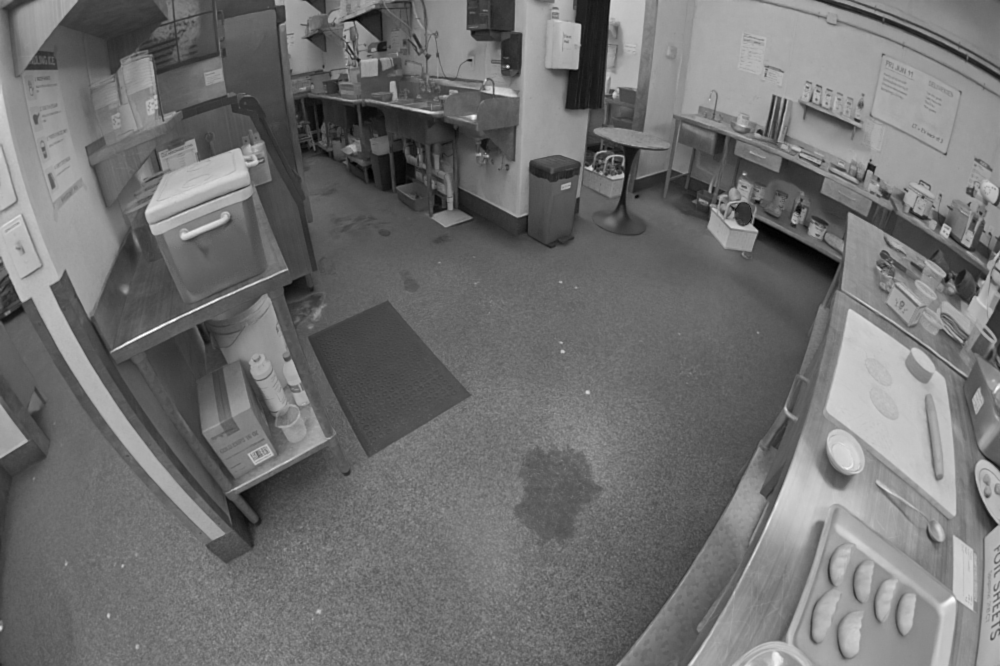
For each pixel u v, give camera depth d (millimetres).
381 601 1014
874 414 493
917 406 487
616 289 2484
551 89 2588
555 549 1191
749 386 1784
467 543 1205
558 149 2927
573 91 2636
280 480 1321
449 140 3348
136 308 716
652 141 2858
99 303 571
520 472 1442
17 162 279
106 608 667
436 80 3145
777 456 643
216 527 933
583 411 1691
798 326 2201
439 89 3096
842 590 287
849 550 306
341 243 2916
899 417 476
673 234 3223
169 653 665
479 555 1172
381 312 2213
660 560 1131
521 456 1503
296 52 5188
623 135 2931
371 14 3472
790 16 2534
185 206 638
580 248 2917
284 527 1167
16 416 850
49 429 1159
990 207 1411
